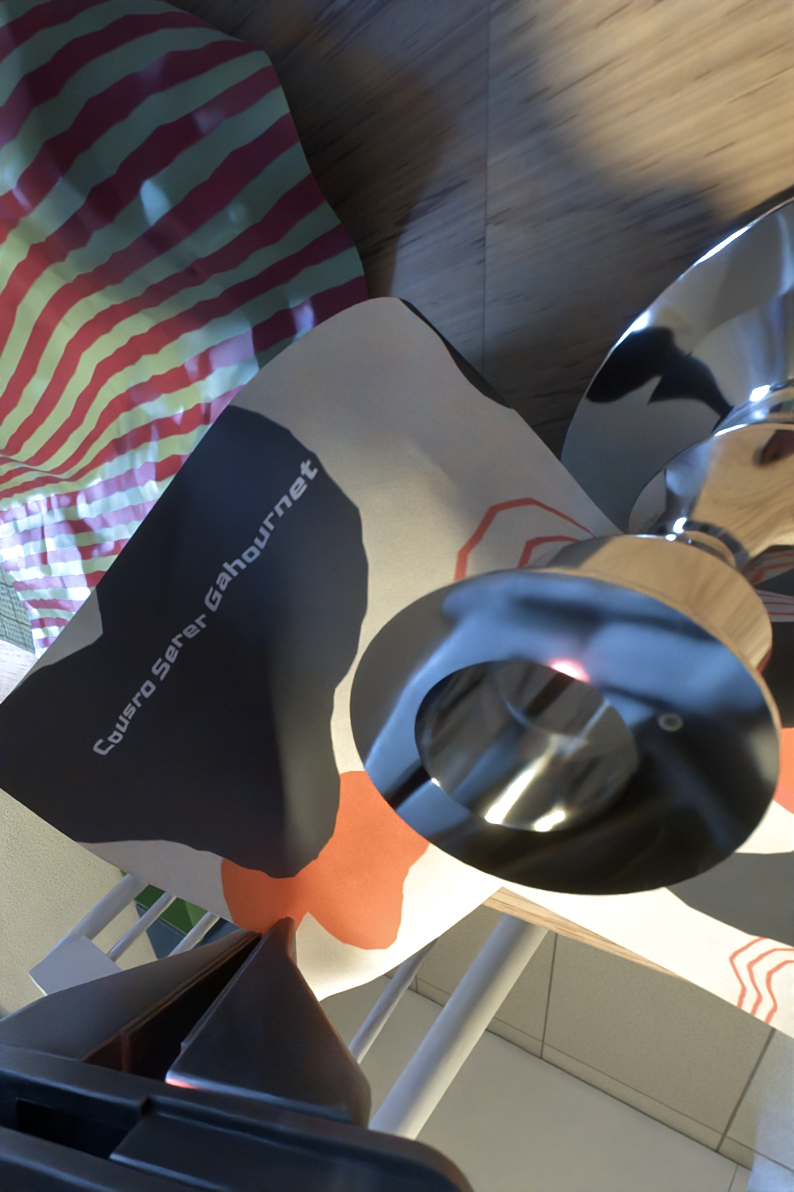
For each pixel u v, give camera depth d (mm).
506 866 75
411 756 77
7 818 1383
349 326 118
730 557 81
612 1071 1195
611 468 144
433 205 148
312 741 132
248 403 119
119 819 130
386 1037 1483
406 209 153
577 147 126
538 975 1207
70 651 137
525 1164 1178
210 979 97
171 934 1814
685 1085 1080
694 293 121
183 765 141
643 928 209
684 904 193
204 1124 55
